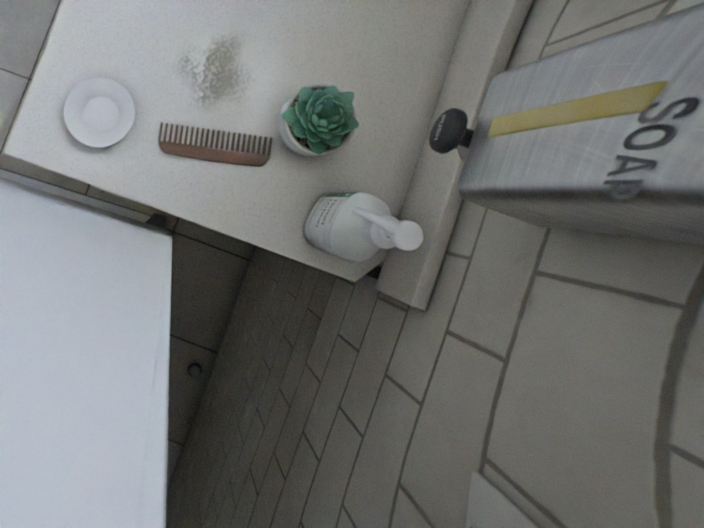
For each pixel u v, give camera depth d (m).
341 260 0.569
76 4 0.589
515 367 0.354
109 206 1.200
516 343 0.359
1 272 0.207
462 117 0.358
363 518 0.464
